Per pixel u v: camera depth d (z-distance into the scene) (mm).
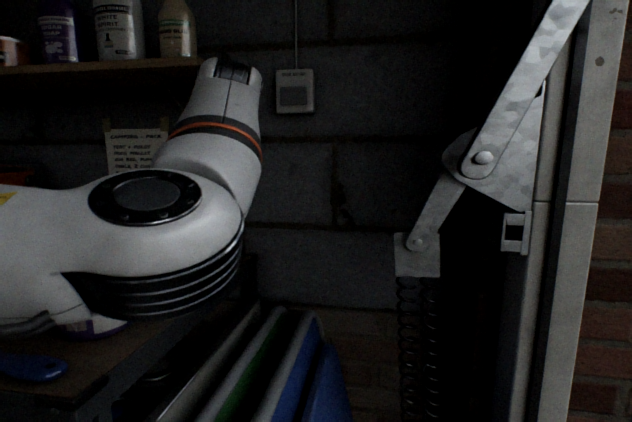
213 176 209
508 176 408
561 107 384
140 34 599
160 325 429
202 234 157
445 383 715
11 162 805
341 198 684
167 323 434
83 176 778
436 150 637
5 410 313
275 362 579
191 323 485
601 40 367
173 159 204
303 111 642
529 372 443
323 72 648
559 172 390
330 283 720
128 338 398
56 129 768
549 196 402
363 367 741
